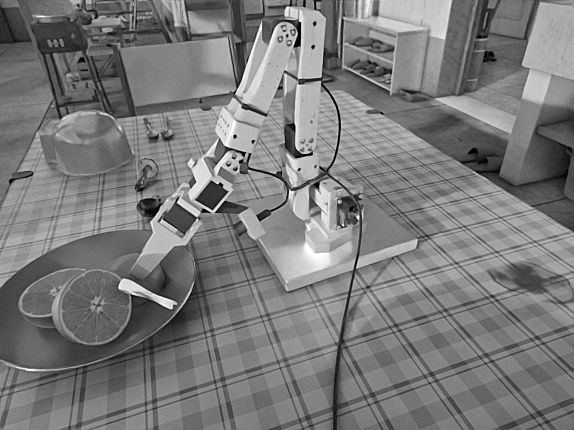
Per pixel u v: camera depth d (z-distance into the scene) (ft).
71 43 8.934
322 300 1.470
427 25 10.749
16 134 9.608
